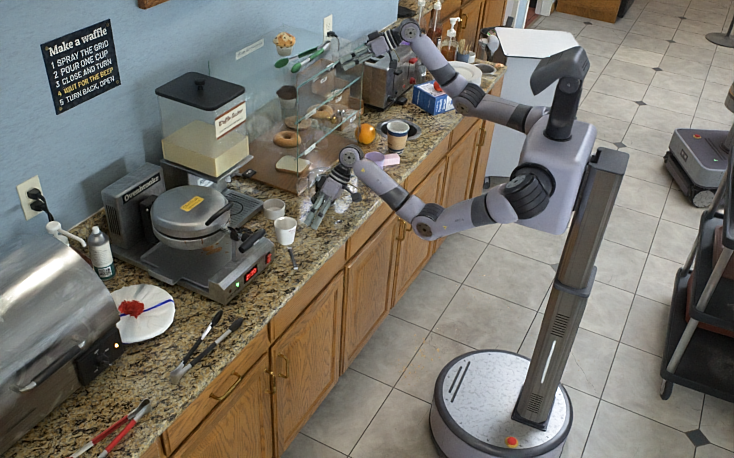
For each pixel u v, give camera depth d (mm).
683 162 4322
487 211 1898
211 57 2398
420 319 3314
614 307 3468
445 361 3105
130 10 1996
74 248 1865
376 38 2238
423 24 4251
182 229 1927
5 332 1468
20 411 1512
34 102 1806
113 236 2099
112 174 2153
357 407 2869
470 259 3709
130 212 2064
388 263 2908
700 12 7345
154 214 1961
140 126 2195
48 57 1794
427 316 3333
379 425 2802
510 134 4060
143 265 2061
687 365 2959
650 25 6915
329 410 2848
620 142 4881
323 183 2098
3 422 1477
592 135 1990
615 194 1934
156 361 1808
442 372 2713
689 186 4246
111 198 2001
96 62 1942
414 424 2817
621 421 2893
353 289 2625
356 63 2254
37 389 1537
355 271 2576
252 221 2328
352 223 2353
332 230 2314
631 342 3275
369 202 2461
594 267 2232
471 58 3512
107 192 2003
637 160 4689
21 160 1830
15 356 1472
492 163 4182
